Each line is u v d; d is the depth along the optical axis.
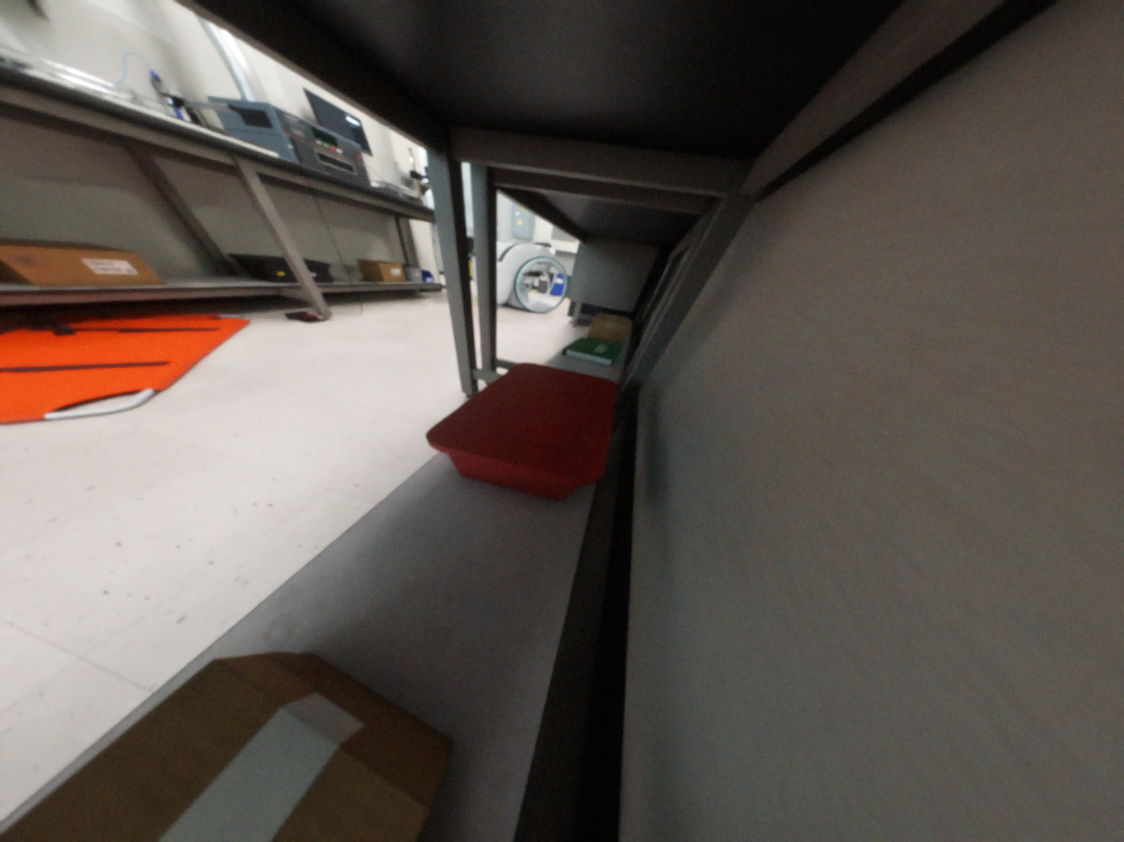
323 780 0.127
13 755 0.243
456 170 0.486
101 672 0.293
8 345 0.772
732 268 0.544
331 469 0.584
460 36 0.248
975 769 0.084
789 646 0.151
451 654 0.240
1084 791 0.069
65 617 0.325
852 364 0.186
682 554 0.292
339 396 0.838
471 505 0.382
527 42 0.241
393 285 2.038
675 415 0.508
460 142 0.446
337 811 0.121
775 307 0.318
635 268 1.586
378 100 0.341
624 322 1.392
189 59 1.118
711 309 0.567
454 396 0.952
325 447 0.638
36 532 0.397
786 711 0.139
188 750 0.129
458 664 0.235
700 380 0.457
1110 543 0.079
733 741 0.159
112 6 0.945
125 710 0.274
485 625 0.262
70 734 0.257
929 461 0.126
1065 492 0.089
